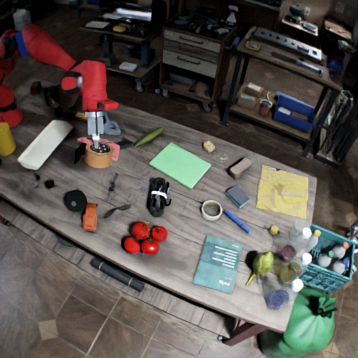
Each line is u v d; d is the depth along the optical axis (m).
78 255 1.618
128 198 1.237
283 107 2.675
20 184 1.216
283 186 1.357
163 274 1.045
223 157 1.435
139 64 2.905
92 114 0.962
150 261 1.071
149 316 1.630
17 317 1.481
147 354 1.478
